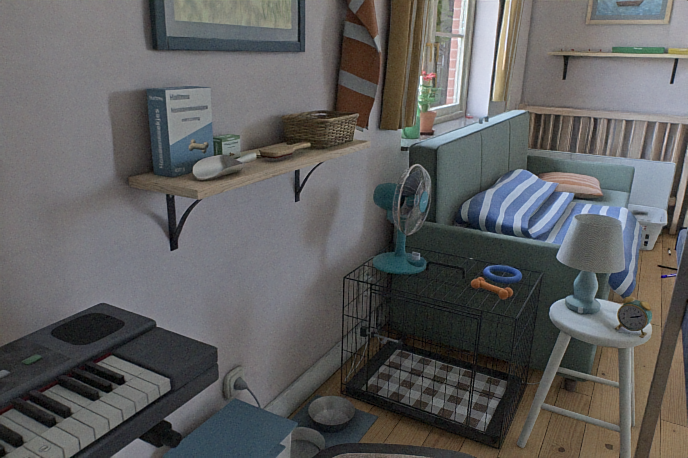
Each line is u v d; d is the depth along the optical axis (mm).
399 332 2545
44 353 900
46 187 1059
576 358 2152
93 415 782
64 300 1136
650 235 3786
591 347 2116
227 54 1433
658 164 4083
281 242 1812
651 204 4154
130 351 936
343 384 2142
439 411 2039
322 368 2199
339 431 1938
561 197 2934
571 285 2084
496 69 3680
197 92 1246
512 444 1905
